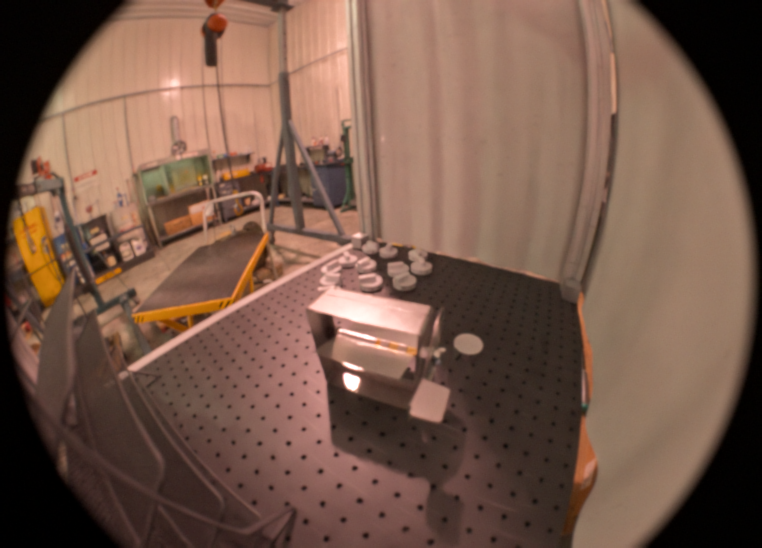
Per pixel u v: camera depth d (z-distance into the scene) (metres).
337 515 0.158
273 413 0.259
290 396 0.284
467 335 0.356
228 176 4.517
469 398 0.271
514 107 0.406
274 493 0.171
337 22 3.121
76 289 1.915
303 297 0.497
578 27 0.228
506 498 0.157
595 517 0.093
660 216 0.153
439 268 0.586
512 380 0.286
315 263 0.652
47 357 0.061
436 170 0.574
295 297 0.498
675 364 0.099
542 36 0.285
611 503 0.087
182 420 0.228
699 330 0.080
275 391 0.290
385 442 0.229
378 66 0.515
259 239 1.194
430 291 0.497
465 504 0.160
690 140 0.078
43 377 0.051
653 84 0.123
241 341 0.376
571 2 0.200
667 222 0.135
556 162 0.406
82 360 0.136
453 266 0.592
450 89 0.457
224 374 0.309
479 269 0.574
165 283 0.801
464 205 0.571
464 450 0.212
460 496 0.168
